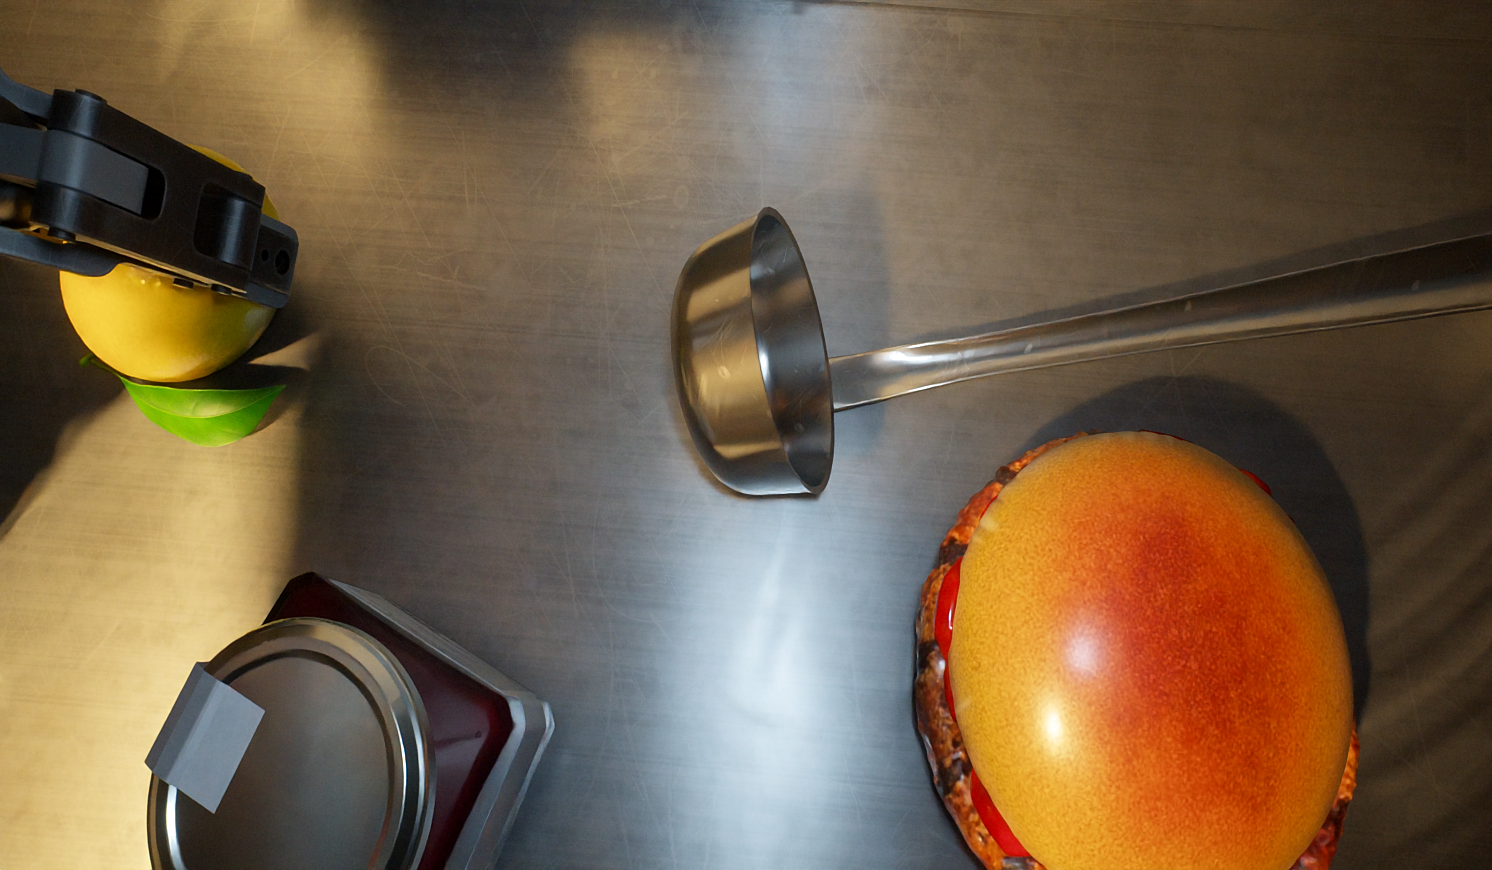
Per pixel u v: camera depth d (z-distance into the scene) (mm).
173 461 334
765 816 304
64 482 334
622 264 346
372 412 336
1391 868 296
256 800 213
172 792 213
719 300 267
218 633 321
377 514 328
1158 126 352
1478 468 322
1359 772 302
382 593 322
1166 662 238
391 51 368
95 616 323
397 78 365
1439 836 297
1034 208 346
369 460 332
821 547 322
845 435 330
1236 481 262
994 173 350
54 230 199
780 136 355
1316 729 241
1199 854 238
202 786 214
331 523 328
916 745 307
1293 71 356
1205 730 236
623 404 334
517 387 337
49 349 345
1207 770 235
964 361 322
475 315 343
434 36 369
